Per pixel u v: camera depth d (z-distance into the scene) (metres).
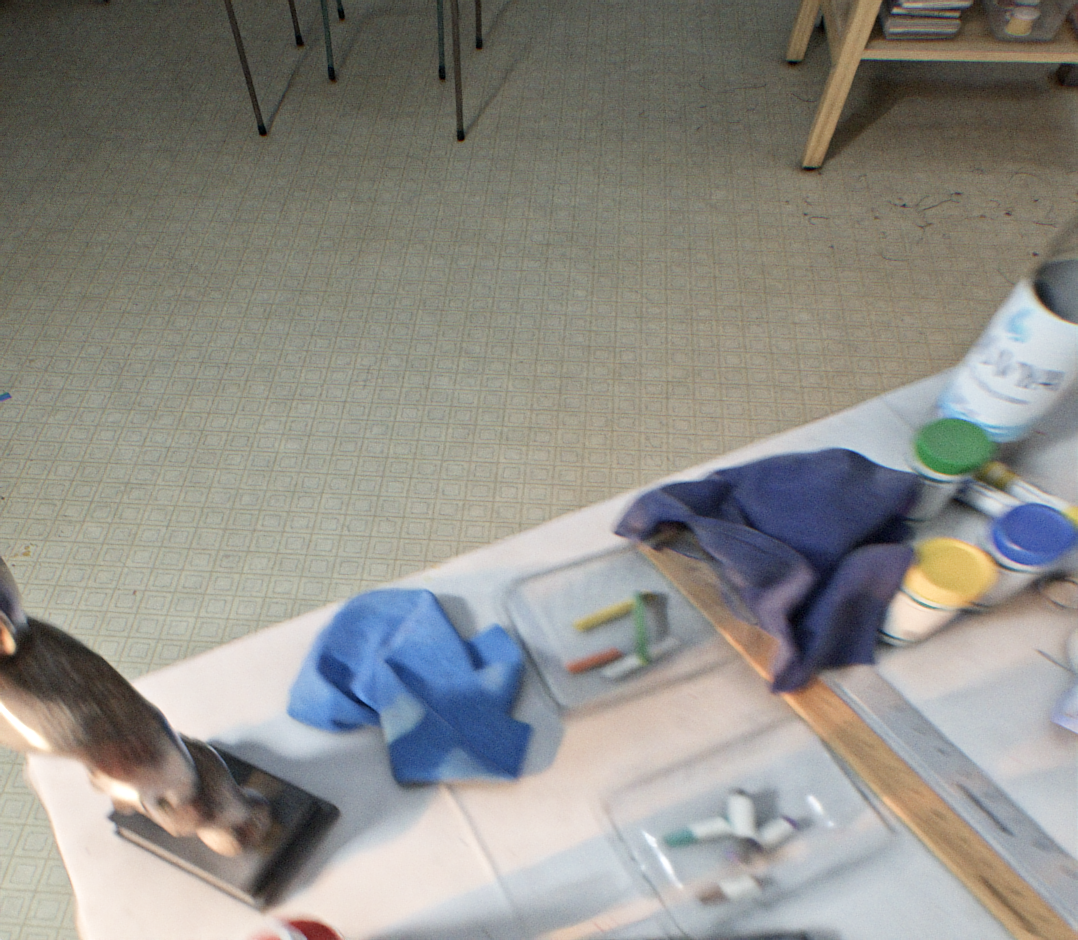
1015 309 0.498
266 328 1.807
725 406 1.663
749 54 2.325
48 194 2.070
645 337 1.767
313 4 2.523
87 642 1.424
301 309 1.836
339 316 1.822
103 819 0.486
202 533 1.534
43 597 1.472
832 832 0.473
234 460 1.621
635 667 0.528
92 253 1.950
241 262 1.921
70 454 1.638
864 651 0.515
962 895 0.454
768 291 1.831
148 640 1.423
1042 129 2.114
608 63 2.318
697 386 1.692
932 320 1.773
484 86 2.273
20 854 1.243
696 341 1.757
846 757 0.489
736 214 1.969
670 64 2.308
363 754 0.504
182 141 2.173
